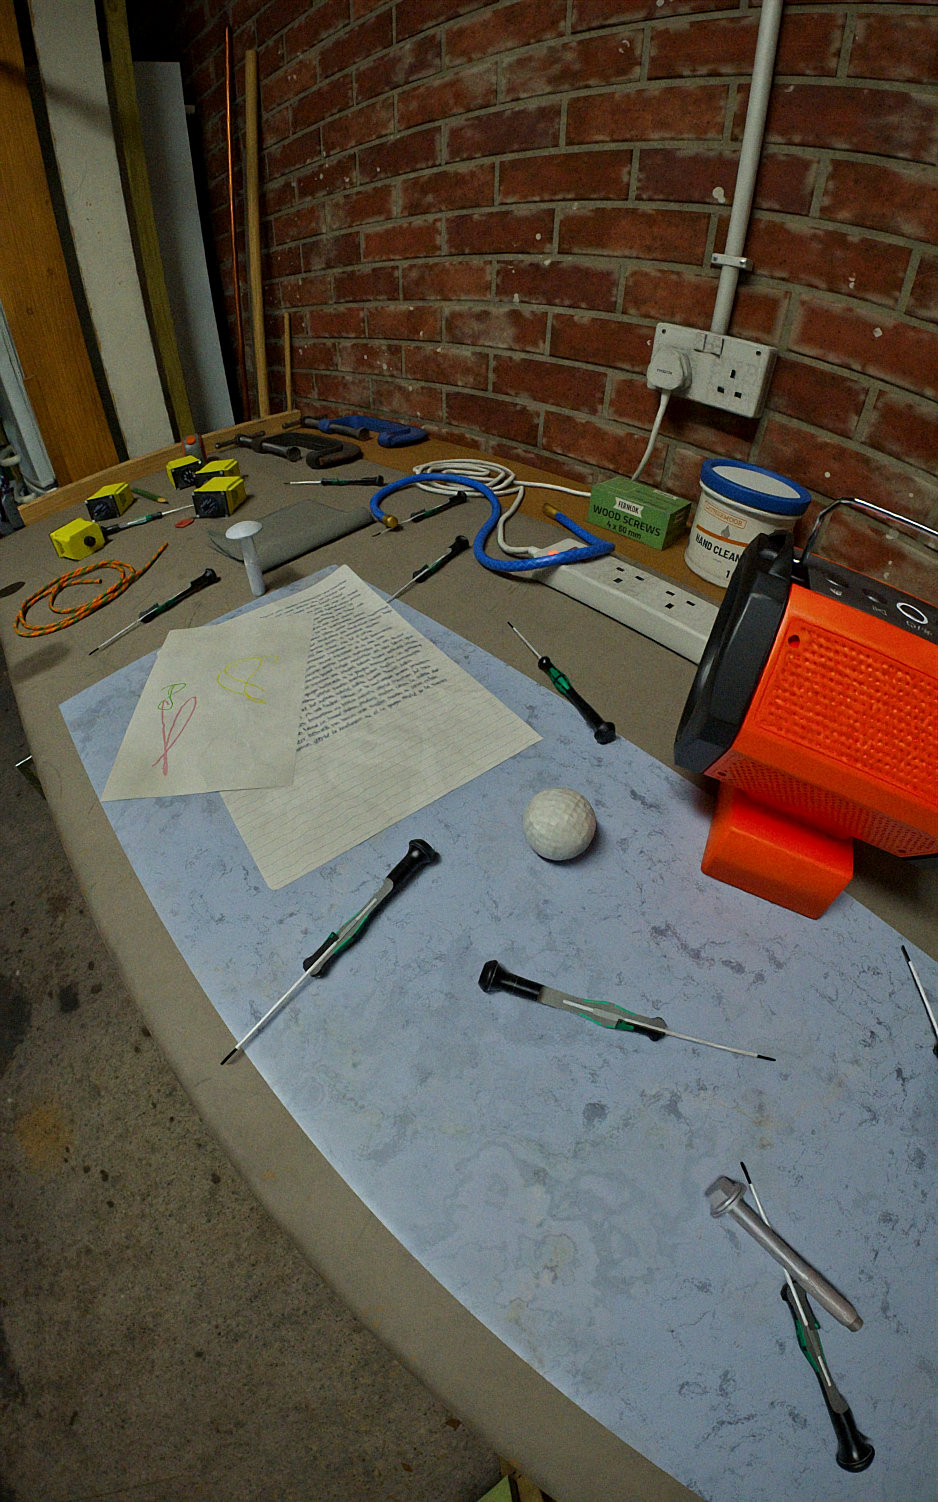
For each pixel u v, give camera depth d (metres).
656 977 0.258
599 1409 0.125
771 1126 0.203
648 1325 0.149
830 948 0.263
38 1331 0.572
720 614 0.299
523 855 0.309
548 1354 0.143
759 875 0.278
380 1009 0.248
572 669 0.425
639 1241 0.174
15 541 0.678
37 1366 0.522
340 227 0.697
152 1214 0.788
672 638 0.435
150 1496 0.396
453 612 0.479
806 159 0.273
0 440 3.581
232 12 0.433
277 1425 0.536
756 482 0.474
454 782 0.344
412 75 0.418
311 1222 0.182
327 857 0.305
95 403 0.859
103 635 0.469
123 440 1.050
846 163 0.253
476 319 0.670
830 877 0.255
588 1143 0.205
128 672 0.424
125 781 0.340
